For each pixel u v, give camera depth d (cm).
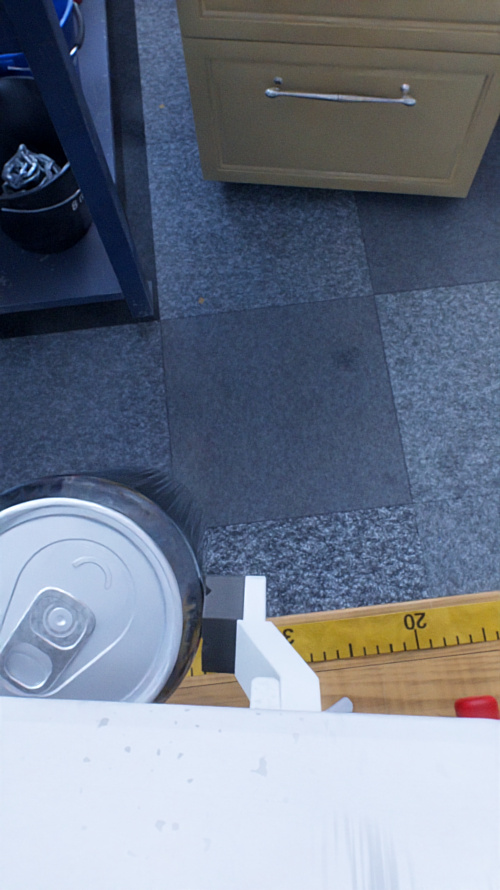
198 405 155.0
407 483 148.0
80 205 146.1
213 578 16.9
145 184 173.3
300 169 156.7
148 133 178.0
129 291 151.1
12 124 146.9
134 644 16.1
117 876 10.0
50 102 100.4
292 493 148.2
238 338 159.6
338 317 160.4
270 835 10.6
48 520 16.0
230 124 145.0
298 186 161.1
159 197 172.0
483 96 131.2
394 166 151.6
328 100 131.2
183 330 160.7
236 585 16.7
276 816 10.9
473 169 149.7
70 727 12.0
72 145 108.8
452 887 10.1
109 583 16.1
